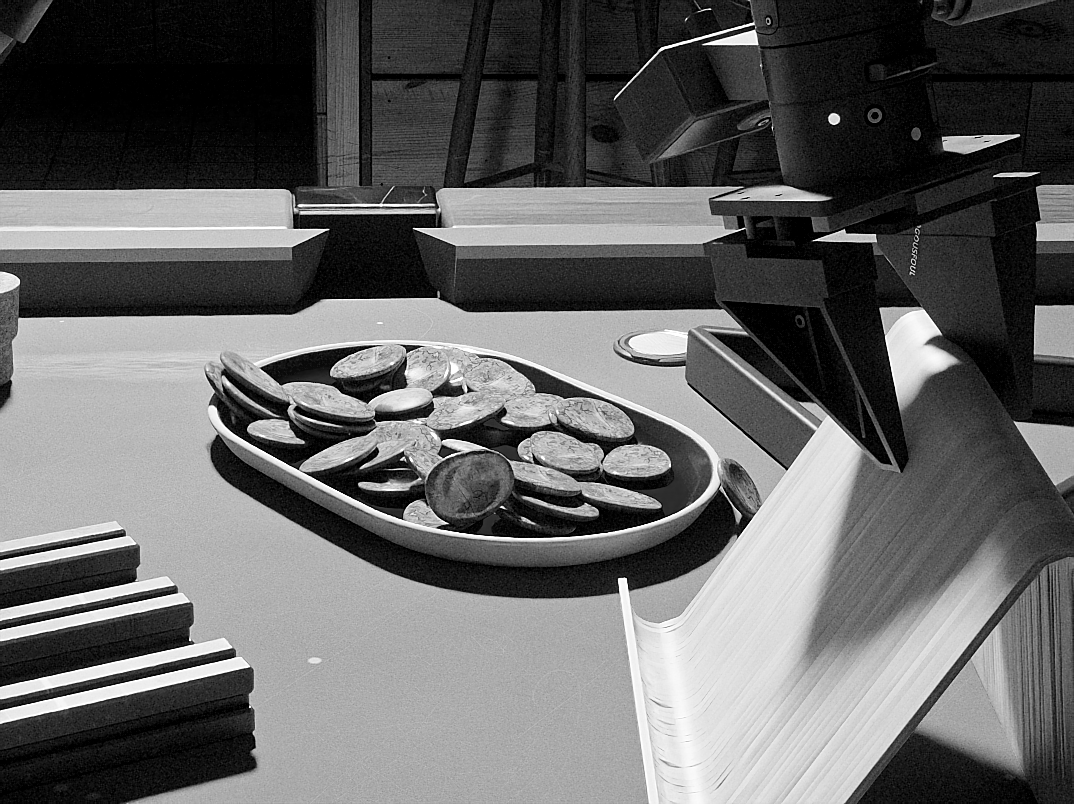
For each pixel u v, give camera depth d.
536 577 0.987
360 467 1.057
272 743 0.837
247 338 1.294
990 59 4.056
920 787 0.819
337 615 0.944
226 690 0.828
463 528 1.009
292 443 1.092
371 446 1.067
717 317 1.357
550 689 0.885
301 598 0.959
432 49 3.922
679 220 1.421
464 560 0.989
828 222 0.769
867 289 0.783
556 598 0.966
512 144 4.004
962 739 0.855
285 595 0.962
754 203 0.795
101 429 1.147
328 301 1.366
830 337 0.811
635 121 0.874
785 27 0.782
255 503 1.059
